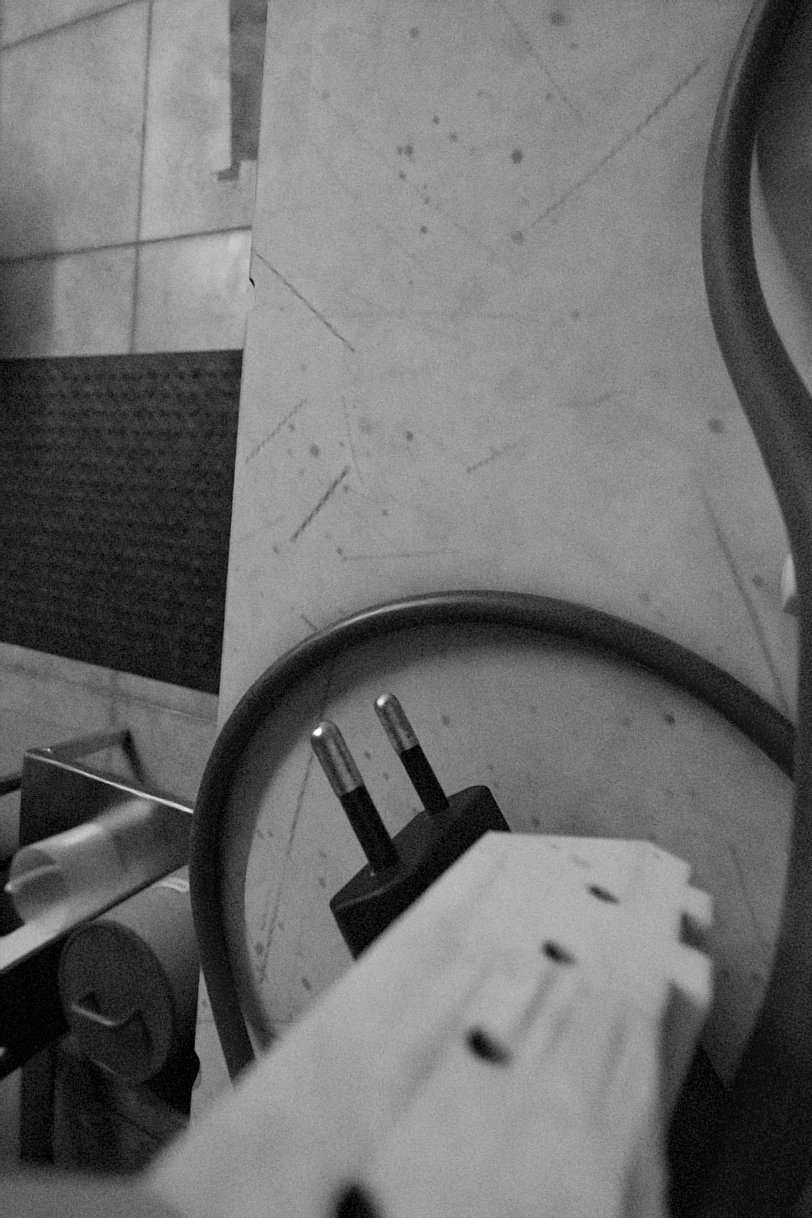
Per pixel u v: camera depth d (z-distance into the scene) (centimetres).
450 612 10.7
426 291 11.2
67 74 131.6
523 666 10.8
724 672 9.2
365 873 8.0
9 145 140.0
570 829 10.5
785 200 8.9
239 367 115.5
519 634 10.8
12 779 134.6
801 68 8.8
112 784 105.0
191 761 124.9
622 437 9.9
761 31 8.4
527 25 10.3
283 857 13.1
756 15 8.5
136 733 130.9
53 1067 93.1
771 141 9.0
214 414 118.5
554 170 10.2
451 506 11.2
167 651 125.9
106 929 78.8
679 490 9.6
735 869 9.5
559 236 10.2
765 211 9.0
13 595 145.3
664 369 9.7
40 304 137.9
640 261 9.7
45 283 136.9
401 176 11.3
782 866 9.3
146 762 130.1
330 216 12.0
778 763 8.8
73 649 137.5
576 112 10.0
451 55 10.9
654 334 9.7
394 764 11.9
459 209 10.9
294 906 13.0
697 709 9.7
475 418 10.9
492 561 10.9
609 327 10.0
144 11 122.1
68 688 139.2
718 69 9.2
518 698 10.8
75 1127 88.3
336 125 11.9
